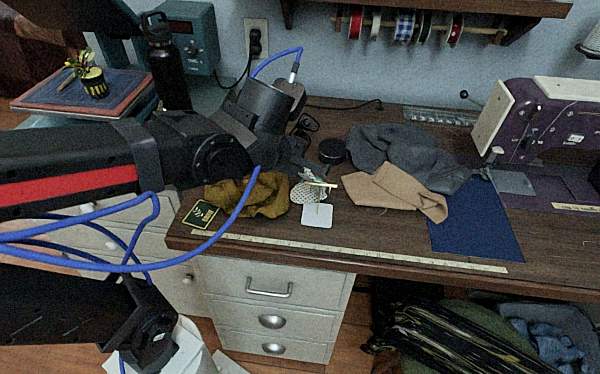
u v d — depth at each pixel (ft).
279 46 3.211
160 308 1.273
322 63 3.277
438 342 2.486
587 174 2.679
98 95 2.399
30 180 0.699
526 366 2.377
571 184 2.586
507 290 1.996
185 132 0.961
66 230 2.937
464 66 3.118
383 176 2.507
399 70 3.226
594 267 2.040
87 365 3.782
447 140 2.960
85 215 0.771
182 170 1.019
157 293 1.376
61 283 0.991
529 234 2.212
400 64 3.183
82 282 1.078
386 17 2.905
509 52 2.978
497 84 2.162
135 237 1.102
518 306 3.710
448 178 2.441
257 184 2.243
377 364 3.884
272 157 1.351
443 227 2.229
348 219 2.258
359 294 4.516
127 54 3.482
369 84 3.370
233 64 3.407
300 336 3.169
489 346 2.463
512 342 2.538
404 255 2.060
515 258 2.066
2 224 5.183
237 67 3.425
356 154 2.623
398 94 3.407
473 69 3.127
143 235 2.829
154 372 1.482
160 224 2.699
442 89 3.307
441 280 2.011
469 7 2.364
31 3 2.207
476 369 2.357
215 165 1.049
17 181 0.678
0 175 0.650
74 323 0.990
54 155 0.717
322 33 3.072
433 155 2.714
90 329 1.053
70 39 6.503
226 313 2.947
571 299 1.975
